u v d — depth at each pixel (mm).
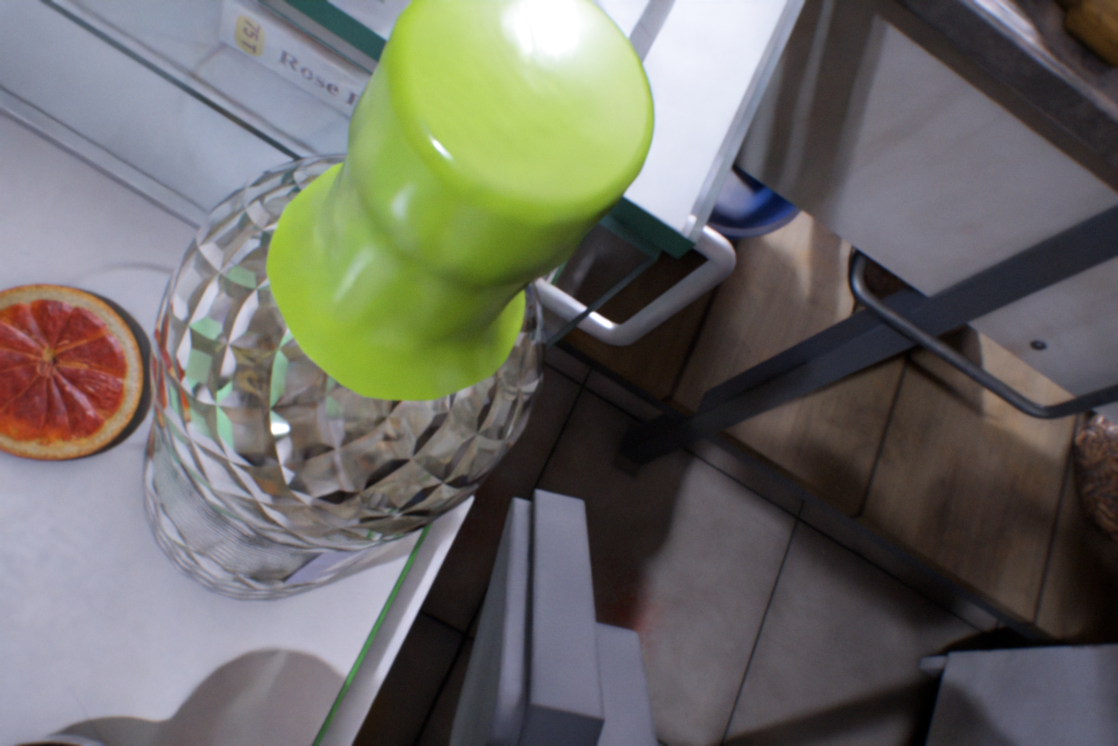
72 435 327
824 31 702
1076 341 860
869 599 1540
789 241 1391
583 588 82
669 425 1318
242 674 331
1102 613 1408
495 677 72
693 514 1470
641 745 77
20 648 310
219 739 323
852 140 776
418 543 364
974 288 847
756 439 1278
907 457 1360
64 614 317
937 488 1363
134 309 351
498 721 67
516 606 79
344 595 350
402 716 1239
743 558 1479
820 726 1447
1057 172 720
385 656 369
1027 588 1371
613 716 80
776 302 1353
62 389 330
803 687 1455
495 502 1363
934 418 1397
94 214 355
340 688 341
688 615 1420
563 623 76
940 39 669
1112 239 741
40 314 334
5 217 344
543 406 1430
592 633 75
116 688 316
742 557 1479
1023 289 824
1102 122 634
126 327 342
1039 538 1405
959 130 725
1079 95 625
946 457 1385
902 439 1365
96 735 310
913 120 735
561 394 1446
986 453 1414
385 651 369
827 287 1393
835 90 742
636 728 79
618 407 1477
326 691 339
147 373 347
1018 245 795
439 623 1289
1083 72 623
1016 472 1424
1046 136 698
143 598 326
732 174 1383
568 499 100
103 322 340
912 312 908
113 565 326
